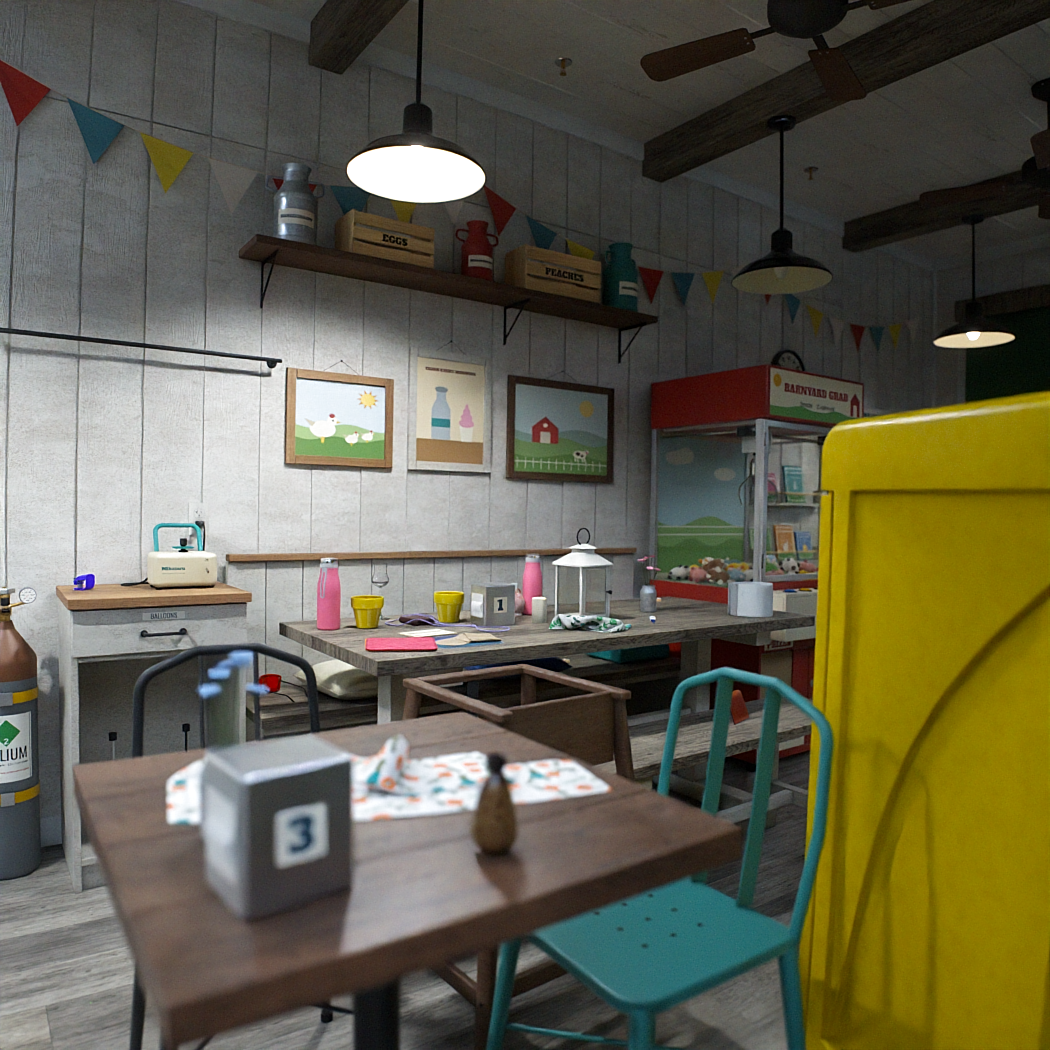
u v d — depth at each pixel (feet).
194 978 2.020
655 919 4.253
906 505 4.295
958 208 14.304
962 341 14.920
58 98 8.223
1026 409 3.432
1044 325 16.396
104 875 2.778
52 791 8.365
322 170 9.947
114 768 3.655
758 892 7.655
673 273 13.463
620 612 9.889
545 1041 5.402
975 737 3.836
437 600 8.721
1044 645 3.446
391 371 10.568
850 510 4.738
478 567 11.220
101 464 8.596
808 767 11.548
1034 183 10.724
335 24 9.041
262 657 9.502
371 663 6.557
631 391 13.019
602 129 12.492
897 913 4.352
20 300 8.099
